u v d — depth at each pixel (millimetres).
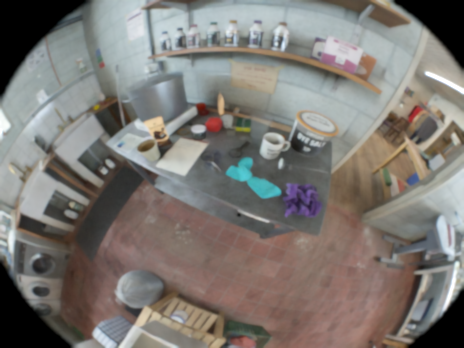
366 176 1667
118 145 608
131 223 1155
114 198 1276
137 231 1121
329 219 1301
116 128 1560
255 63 488
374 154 1999
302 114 525
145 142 522
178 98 535
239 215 1076
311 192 461
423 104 1247
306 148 569
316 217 455
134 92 397
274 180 532
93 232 1004
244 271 1012
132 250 1004
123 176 1447
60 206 938
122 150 587
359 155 1913
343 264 1013
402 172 1838
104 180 1396
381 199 1453
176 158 558
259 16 243
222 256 1081
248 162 570
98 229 1040
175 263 1003
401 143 2381
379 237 1145
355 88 389
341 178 1609
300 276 979
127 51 485
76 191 1001
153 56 393
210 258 1063
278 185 521
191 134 656
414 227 800
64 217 887
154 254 1022
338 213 1339
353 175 1654
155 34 371
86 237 946
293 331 603
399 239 1082
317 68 400
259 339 512
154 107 492
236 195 491
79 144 844
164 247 1075
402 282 660
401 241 1018
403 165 1980
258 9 205
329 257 1071
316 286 906
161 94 454
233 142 634
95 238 972
